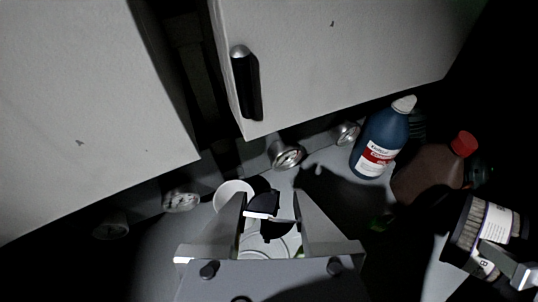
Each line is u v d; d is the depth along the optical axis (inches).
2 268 16.58
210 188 15.15
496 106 35.48
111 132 4.13
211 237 4.05
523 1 21.47
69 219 9.86
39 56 2.16
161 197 12.15
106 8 2.37
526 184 33.43
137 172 5.50
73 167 4.12
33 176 3.51
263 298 2.47
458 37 7.45
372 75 7.12
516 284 4.30
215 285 2.58
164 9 7.65
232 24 3.73
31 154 3.16
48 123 3.03
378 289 14.01
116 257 14.09
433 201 13.92
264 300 2.44
